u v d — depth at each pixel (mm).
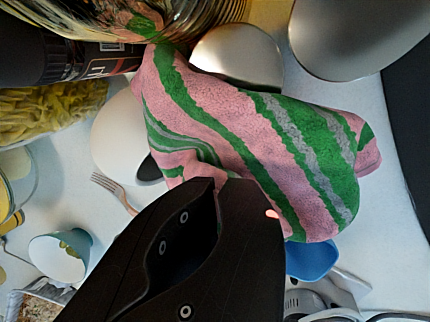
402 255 332
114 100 239
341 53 139
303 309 335
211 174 161
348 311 327
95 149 243
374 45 135
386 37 133
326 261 258
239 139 161
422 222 302
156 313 68
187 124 168
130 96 232
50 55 140
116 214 450
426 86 247
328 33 137
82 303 74
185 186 131
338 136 136
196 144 205
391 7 129
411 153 273
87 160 412
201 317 66
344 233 341
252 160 170
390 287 357
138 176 306
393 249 331
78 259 501
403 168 281
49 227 521
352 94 267
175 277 113
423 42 236
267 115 138
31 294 553
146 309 69
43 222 519
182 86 149
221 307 67
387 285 357
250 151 165
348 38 136
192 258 126
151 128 186
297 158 148
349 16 132
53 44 139
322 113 139
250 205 107
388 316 371
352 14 132
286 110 137
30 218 523
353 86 263
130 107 224
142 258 84
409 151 272
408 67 243
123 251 88
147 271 80
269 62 151
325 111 141
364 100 266
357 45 136
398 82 249
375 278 358
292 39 143
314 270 270
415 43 132
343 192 152
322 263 264
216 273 76
